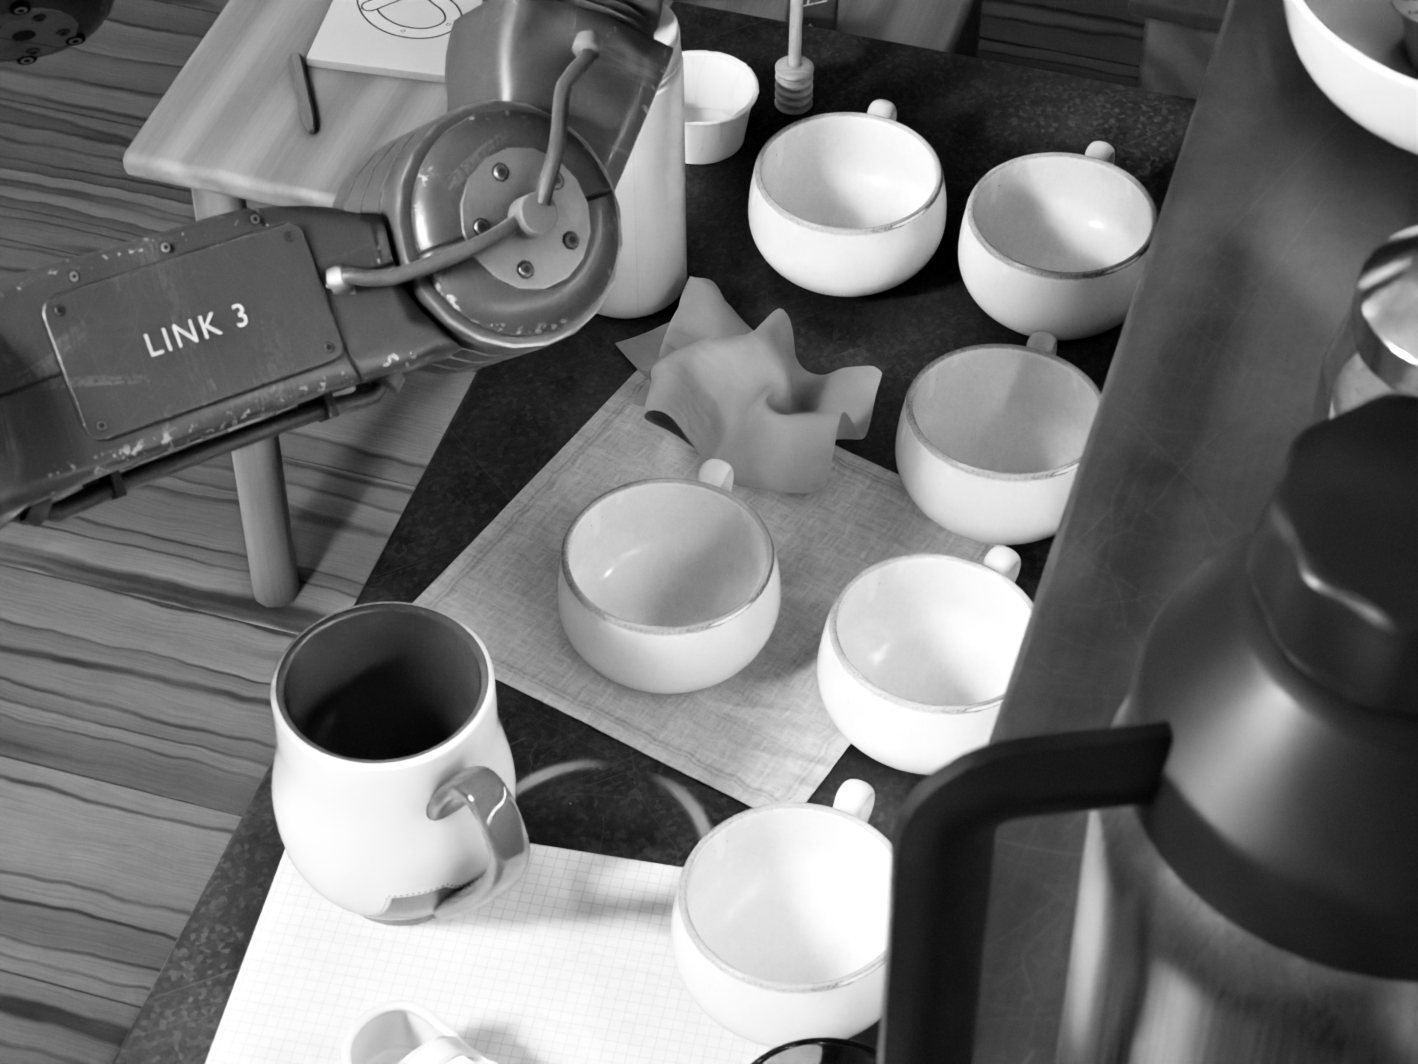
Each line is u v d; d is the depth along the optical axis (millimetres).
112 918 2445
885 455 1489
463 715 1298
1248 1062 605
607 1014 1267
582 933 1295
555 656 1400
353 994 1273
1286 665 573
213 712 2590
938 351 1539
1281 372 937
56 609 2669
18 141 3102
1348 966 580
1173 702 593
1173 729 591
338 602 2675
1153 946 608
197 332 1091
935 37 2400
